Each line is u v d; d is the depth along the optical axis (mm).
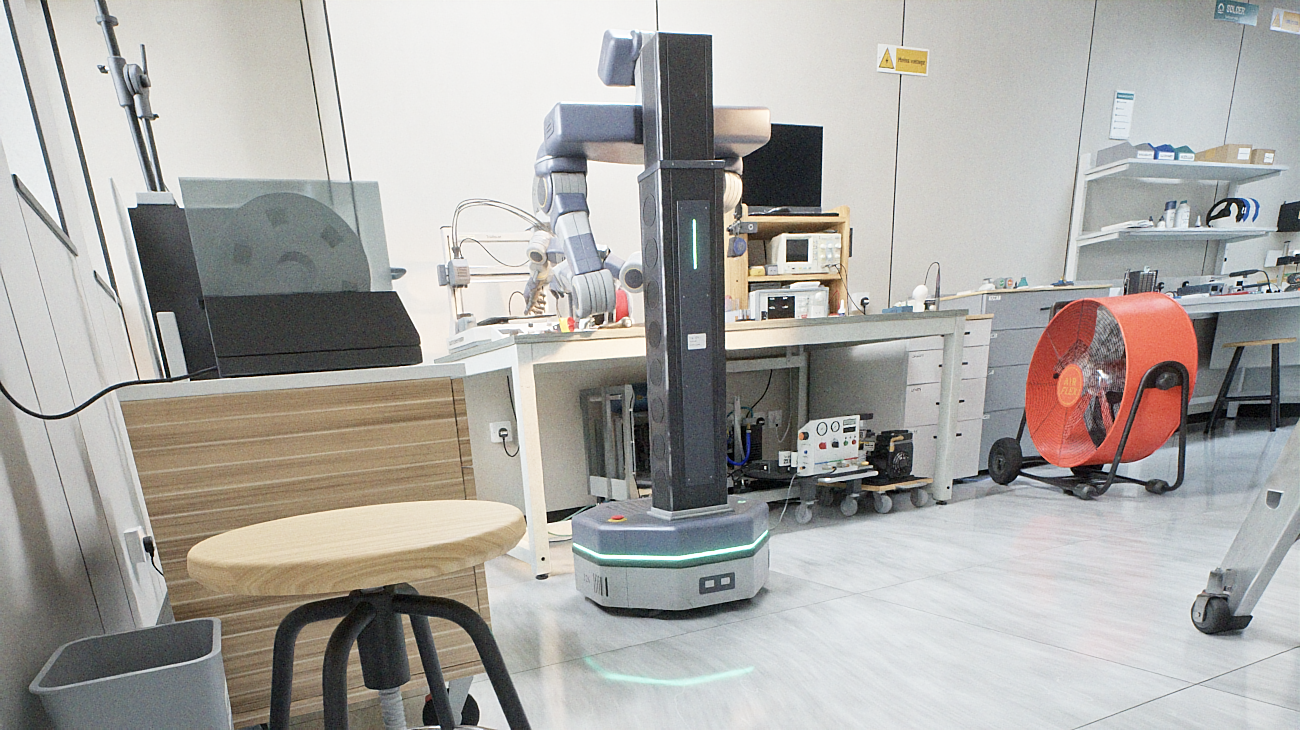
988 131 3729
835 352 3455
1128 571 1889
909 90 3488
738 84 3149
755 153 3053
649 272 1687
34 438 1144
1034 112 3814
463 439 1105
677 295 1653
